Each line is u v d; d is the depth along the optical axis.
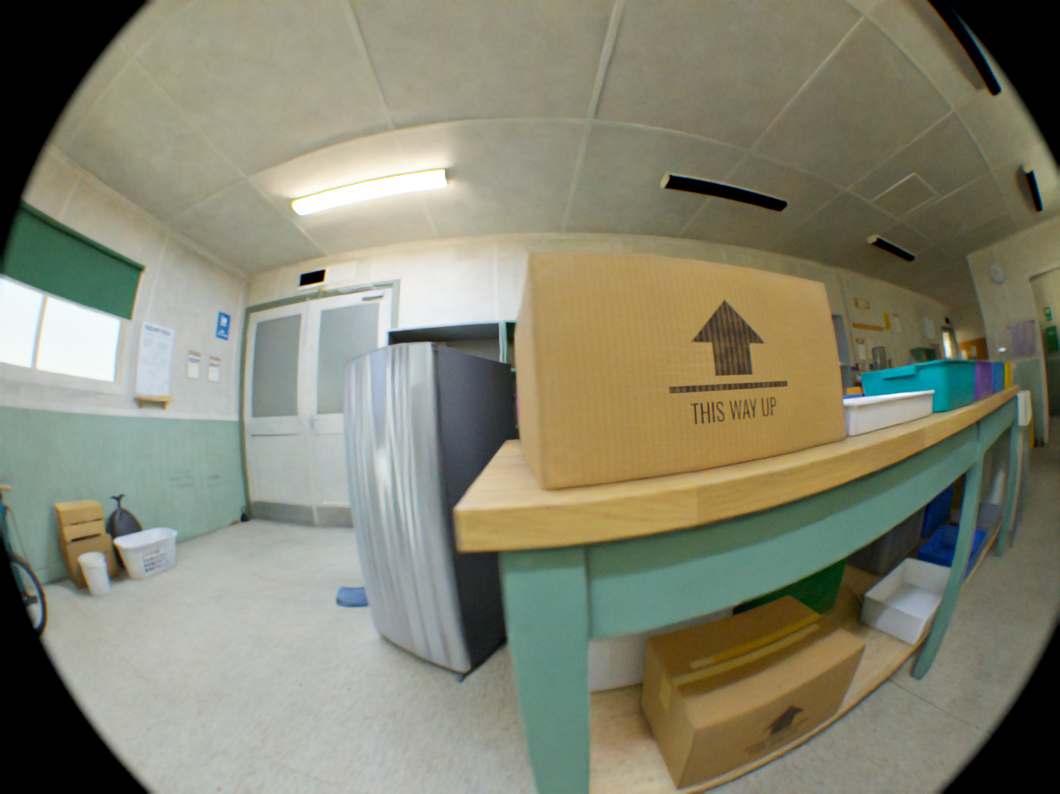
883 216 1.875
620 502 0.245
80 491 0.561
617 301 0.303
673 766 0.328
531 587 0.247
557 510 0.241
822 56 0.680
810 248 2.862
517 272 2.878
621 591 0.259
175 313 1.640
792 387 0.325
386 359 1.009
